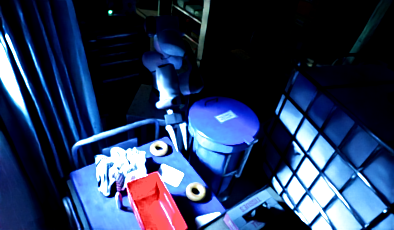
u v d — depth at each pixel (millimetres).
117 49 2426
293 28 3540
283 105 1838
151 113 1699
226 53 2945
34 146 1190
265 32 3619
